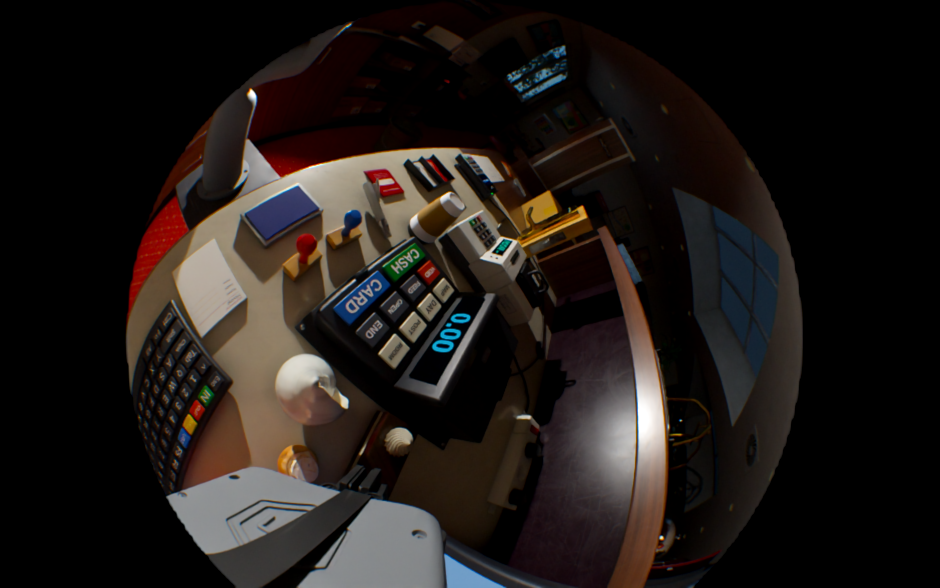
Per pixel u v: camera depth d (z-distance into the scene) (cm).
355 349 22.7
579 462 37.8
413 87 100.1
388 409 27.9
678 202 212.6
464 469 35.1
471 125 242.0
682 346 482.4
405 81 95.5
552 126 372.6
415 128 123.8
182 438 7.1
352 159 30.3
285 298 20.9
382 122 130.3
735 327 212.8
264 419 16.6
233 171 15.6
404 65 71.6
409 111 137.7
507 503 35.1
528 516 35.0
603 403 44.1
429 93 116.9
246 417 15.0
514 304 45.4
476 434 27.7
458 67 88.3
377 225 32.8
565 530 28.2
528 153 205.0
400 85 99.1
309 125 73.6
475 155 71.0
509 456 42.5
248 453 13.9
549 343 73.2
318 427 21.0
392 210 35.7
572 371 57.8
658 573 40.8
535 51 103.5
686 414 496.1
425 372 25.4
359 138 115.1
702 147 65.4
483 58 106.1
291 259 20.7
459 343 28.1
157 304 6.7
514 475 38.3
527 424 46.2
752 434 80.3
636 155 270.5
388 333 26.2
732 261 172.8
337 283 26.5
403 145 121.9
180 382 8.6
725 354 218.0
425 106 144.6
